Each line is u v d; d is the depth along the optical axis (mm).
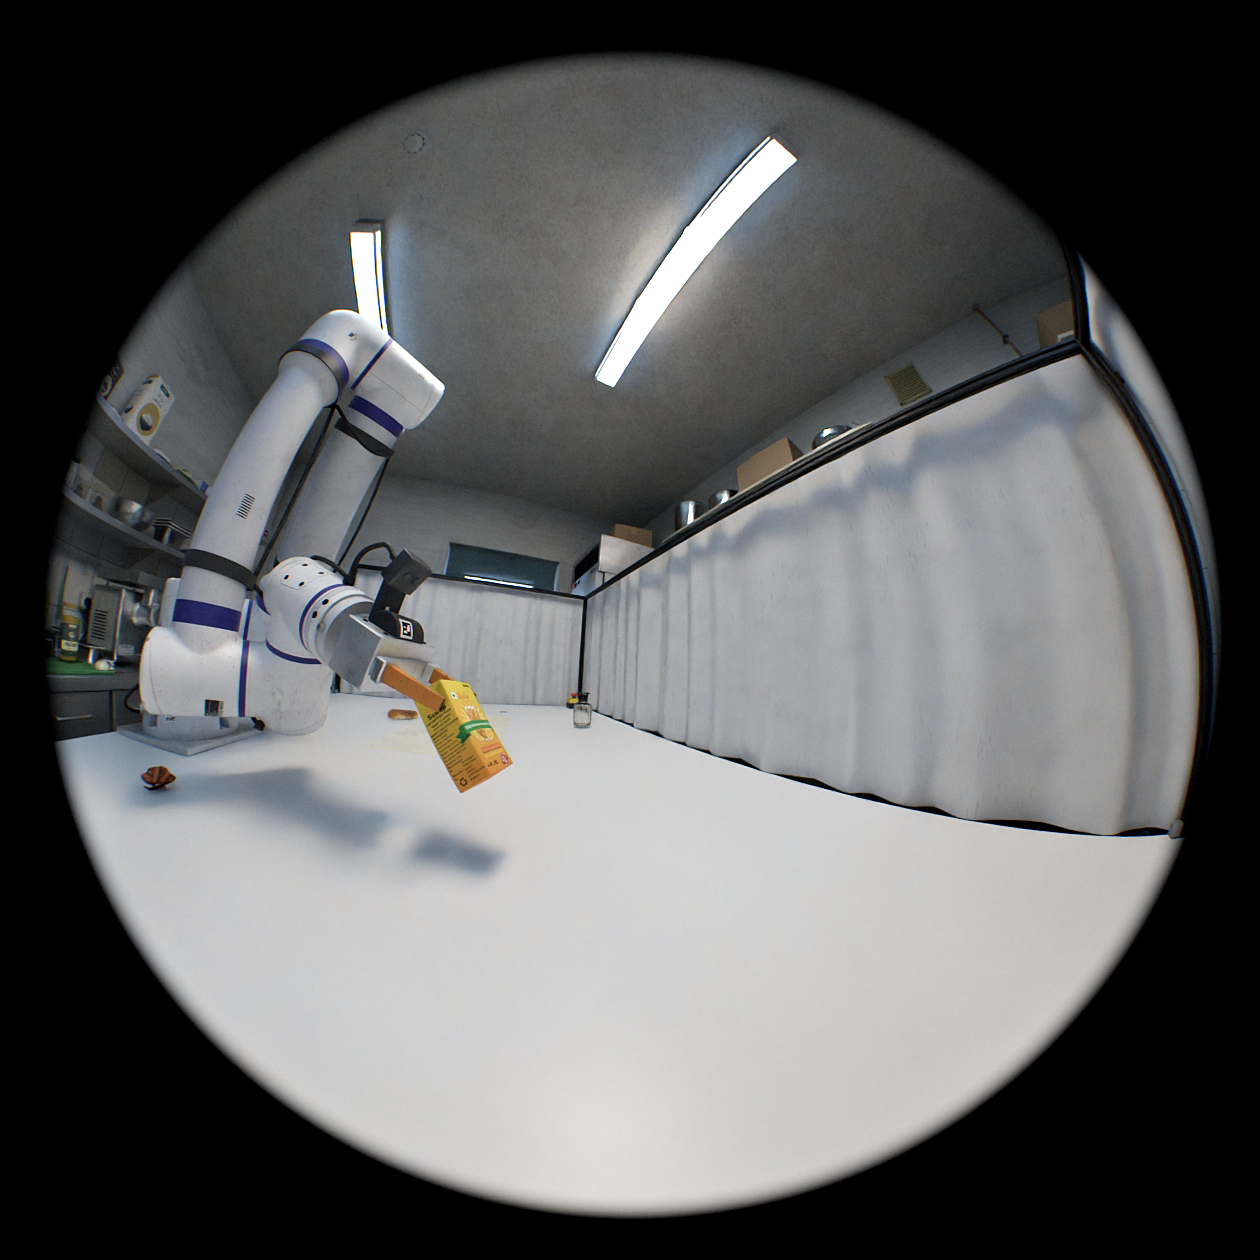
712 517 717
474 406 1259
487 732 252
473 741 220
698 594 788
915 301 419
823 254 408
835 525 443
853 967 87
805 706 485
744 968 109
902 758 304
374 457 357
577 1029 70
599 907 174
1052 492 126
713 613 729
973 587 237
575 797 394
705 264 562
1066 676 127
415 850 200
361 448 325
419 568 265
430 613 1229
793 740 490
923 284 335
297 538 311
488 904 158
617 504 2399
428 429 1363
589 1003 88
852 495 418
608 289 691
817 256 424
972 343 384
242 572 163
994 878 96
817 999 74
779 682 526
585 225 427
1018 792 154
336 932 80
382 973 70
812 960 103
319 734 422
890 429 312
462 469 1818
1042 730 147
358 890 124
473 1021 62
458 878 180
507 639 1415
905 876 153
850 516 423
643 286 677
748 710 608
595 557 1922
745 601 649
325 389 206
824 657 465
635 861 243
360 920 99
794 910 155
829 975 88
